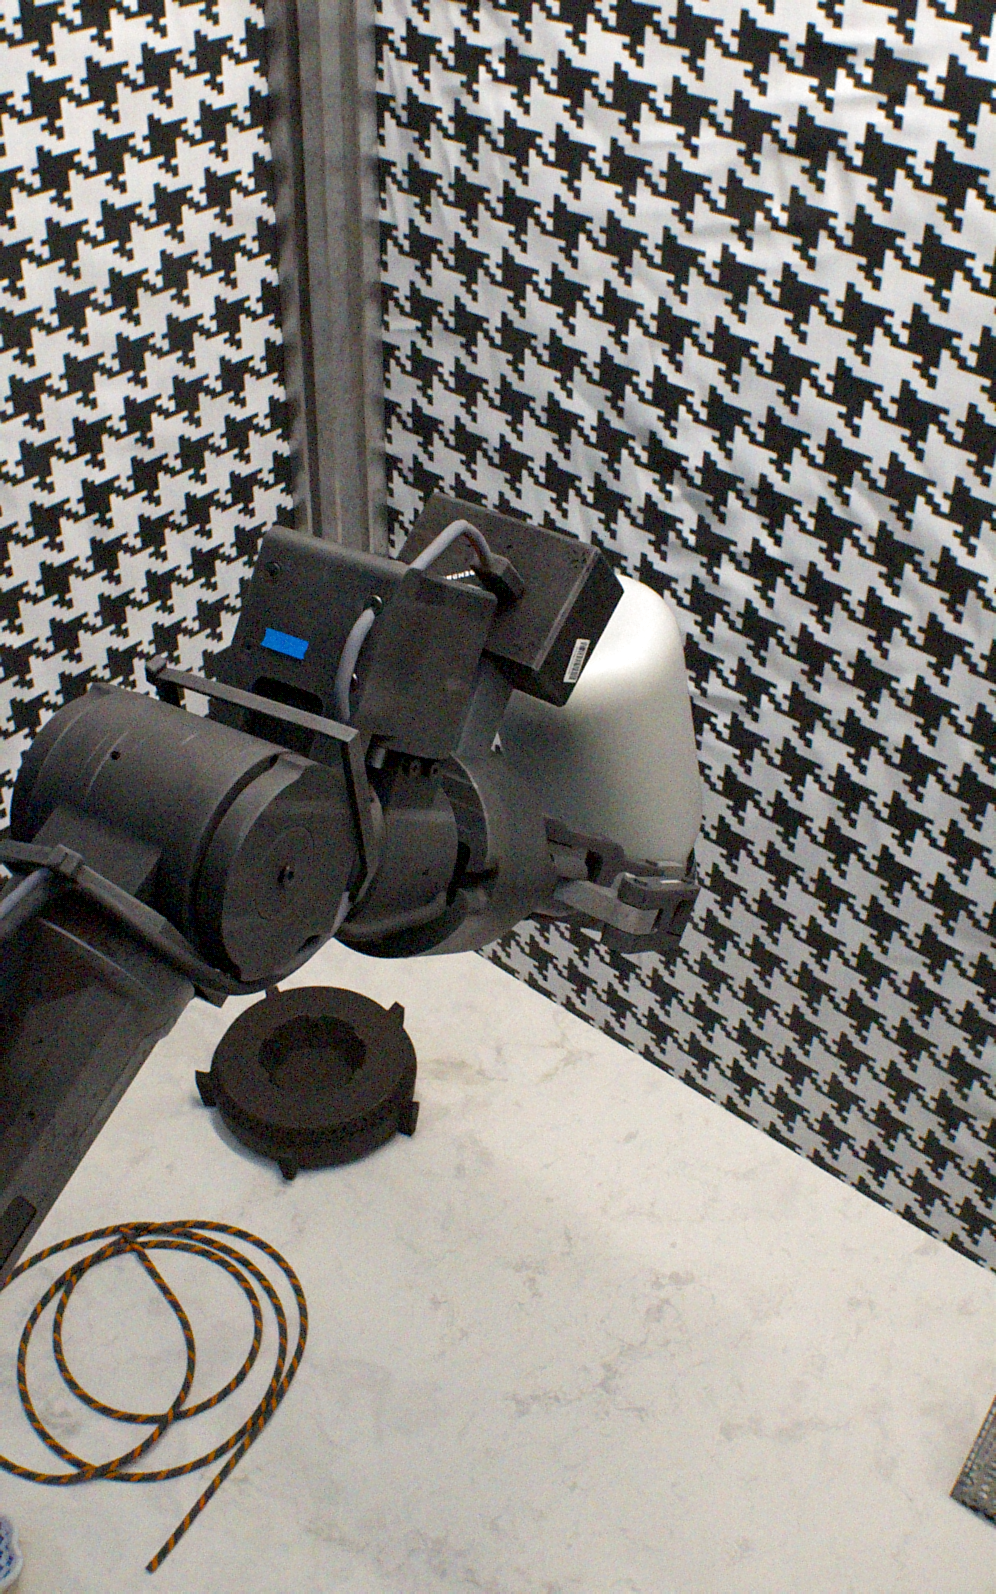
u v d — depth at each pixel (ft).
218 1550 2.472
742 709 2.685
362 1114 3.059
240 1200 3.036
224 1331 2.804
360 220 2.682
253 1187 3.061
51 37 2.213
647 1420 2.676
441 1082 3.281
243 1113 3.065
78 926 1.232
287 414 2.926
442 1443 2.638
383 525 3.075
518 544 1.687
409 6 2.444
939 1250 2.953
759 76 2.100
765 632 2.571
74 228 2.396
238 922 1.285
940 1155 2.858
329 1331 2.810
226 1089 3.100
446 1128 3.186
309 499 3.006
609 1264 2.933
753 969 2.972
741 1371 2.752
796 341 2.270
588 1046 3.364
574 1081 3.288
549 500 2.762
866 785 2.576
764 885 2.847
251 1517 2.520
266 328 2.799
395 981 3.508
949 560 2.269
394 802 1.551
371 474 2.984
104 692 1.384
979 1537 2.491
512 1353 2.781
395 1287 2.888
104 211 2.425
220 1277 2.896
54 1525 2.493
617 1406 2.697
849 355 2.221
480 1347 2.790
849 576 2.405
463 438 2.834
